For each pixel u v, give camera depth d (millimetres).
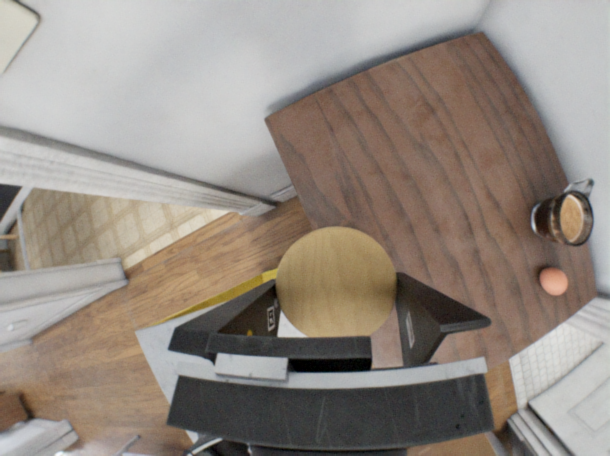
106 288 1232
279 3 241
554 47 249
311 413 63
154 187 514
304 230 1229
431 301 102
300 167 418
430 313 88
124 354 1427
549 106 328
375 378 68
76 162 291
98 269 1236
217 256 1302
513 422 960
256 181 845
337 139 409
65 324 1562
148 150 402
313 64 385
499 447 825
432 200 383
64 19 129
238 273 1281
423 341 95
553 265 340
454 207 376
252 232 1272
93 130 281
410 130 390
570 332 965
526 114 352
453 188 377
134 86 259
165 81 281
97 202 1477
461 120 375
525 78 352
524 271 352
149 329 435
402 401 61
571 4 173
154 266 1374
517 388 1014
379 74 399
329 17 291
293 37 307
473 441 801
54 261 1585
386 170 395
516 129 356
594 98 224
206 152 515
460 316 80
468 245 371
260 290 147
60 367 1606
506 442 996
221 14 225
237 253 1284
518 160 356
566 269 334
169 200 606
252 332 119
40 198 1647
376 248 151
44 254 1621
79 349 1530
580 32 188
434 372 66
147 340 437
